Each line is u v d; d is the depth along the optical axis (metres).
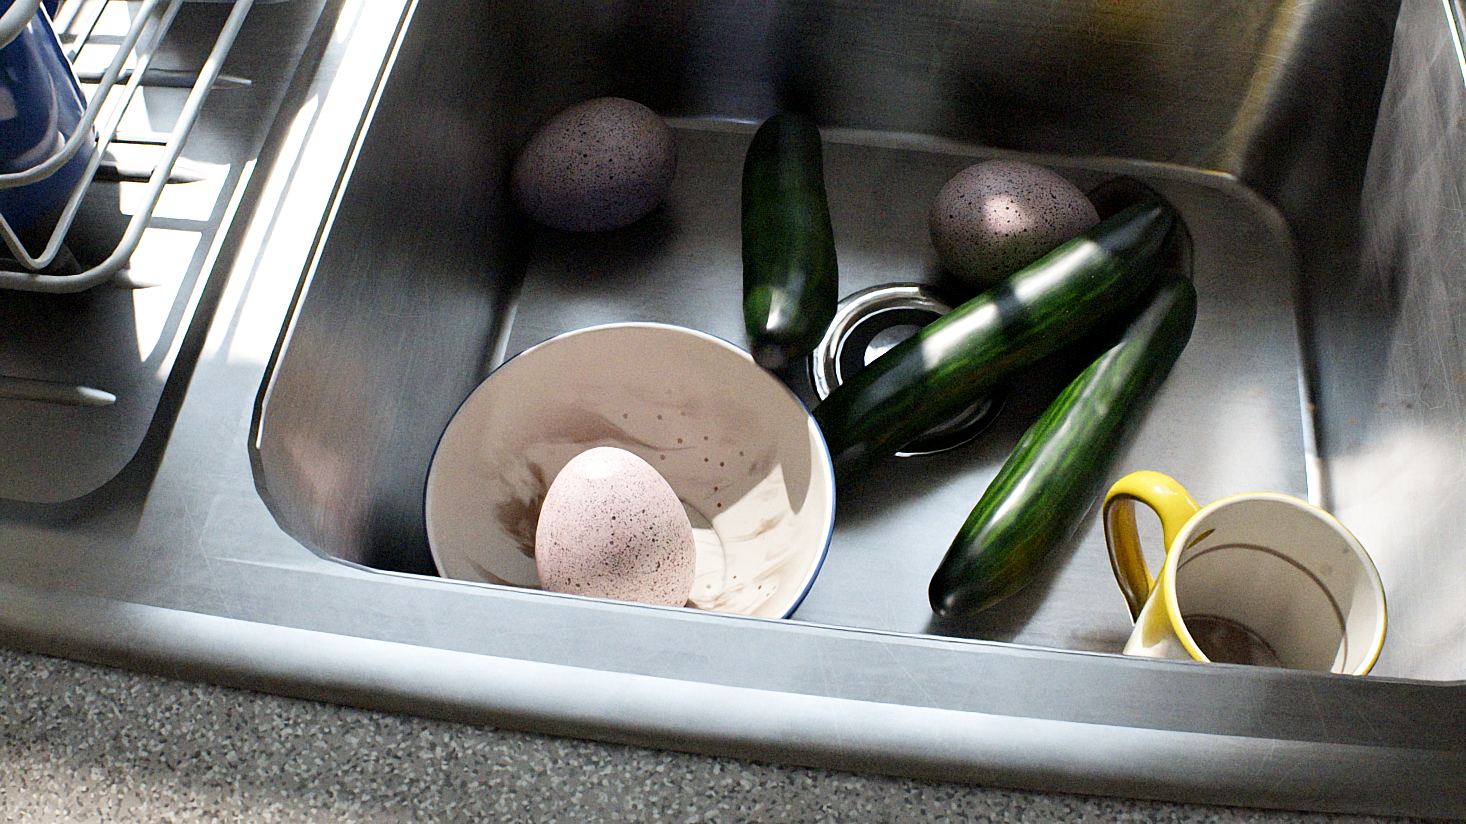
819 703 0.370
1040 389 0.631
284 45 0.510
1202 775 0.357
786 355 0.535
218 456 0.409
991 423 0.620
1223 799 0.356
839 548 0.589
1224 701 0.370
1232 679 0.373
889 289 0.658
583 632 0.381
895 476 0.607
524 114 0.664
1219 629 0.562
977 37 0.656
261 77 0.502
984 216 0.616
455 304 0.588
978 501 0.575
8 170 0.412
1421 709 0.368
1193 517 0.488
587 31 0.672
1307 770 0.357
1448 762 0.358
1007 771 0.359
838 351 0.642
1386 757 0.360
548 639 0.379
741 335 0.646
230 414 0.417
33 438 0.419
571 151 0.630
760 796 0.359
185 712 0.369
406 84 0.514
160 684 0.373
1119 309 0.602
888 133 0.707
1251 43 0.635
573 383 0.575
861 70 0.680
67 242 0.461
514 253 0.664
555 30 0.662
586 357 0.570
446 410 0.586
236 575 0.388
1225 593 0.547
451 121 0.566
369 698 0.369
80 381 0.430
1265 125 0.665
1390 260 0.560
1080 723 0.367
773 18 0.662
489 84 0.609
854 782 0.361
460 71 0.571
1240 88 0.656
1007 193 0.615
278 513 0.401
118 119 0.457
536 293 0.658
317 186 0.464
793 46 0.673
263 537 0.395
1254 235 0.681
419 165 0.535
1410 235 0.542
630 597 0.513
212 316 0.436
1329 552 0.495
